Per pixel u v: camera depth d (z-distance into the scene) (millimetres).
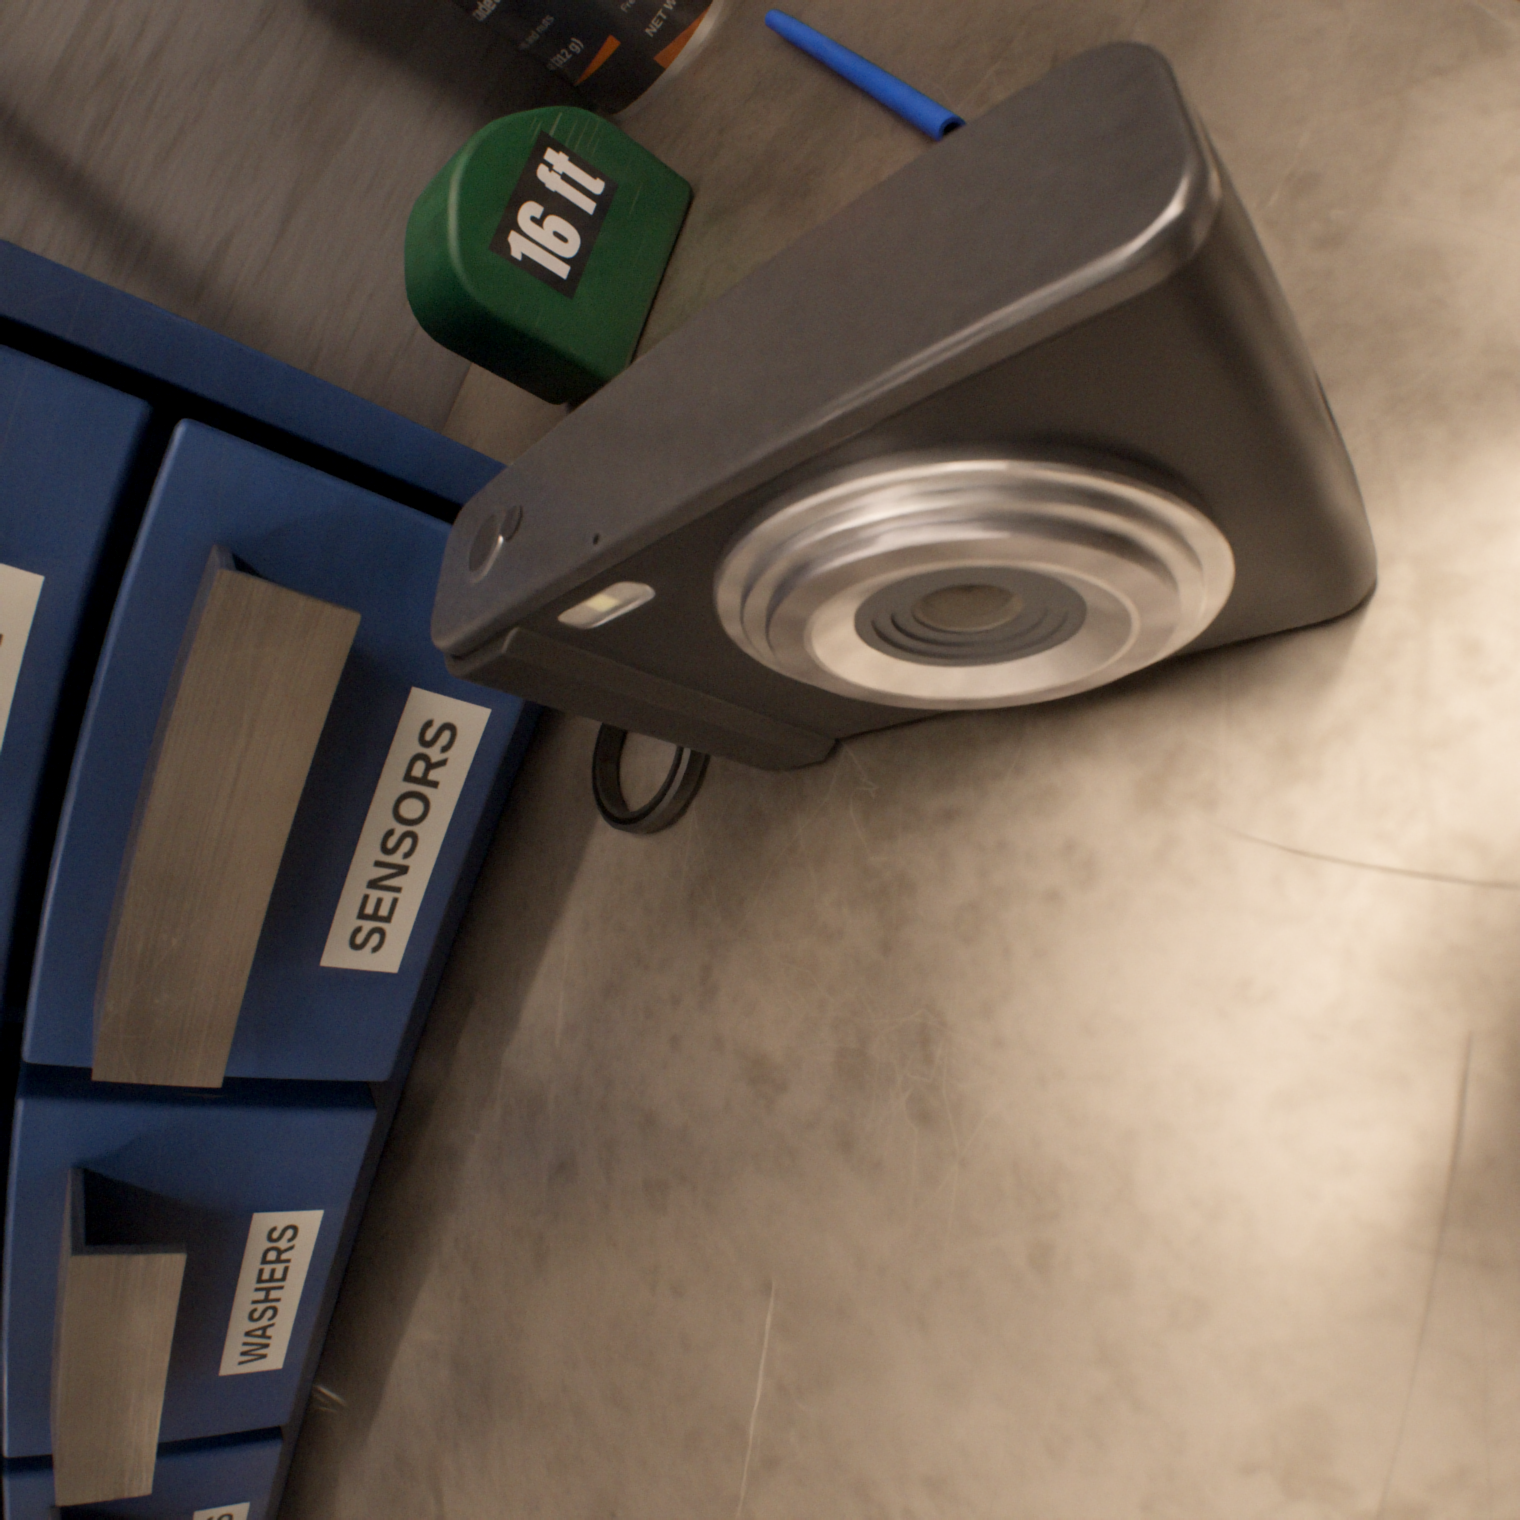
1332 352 85
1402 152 81
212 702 111
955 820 108
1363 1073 68
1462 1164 60
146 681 123
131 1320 129
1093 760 96
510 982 177
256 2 221
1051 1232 85
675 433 67
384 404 305
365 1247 205
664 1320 122
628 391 76
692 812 146
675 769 144
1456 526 72
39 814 206
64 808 120
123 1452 135
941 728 113
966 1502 81
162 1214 151
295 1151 168
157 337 120
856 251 56
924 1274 94
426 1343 172
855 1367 97
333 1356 209
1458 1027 64
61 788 225
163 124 221
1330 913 74
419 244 183
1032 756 102
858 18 177
